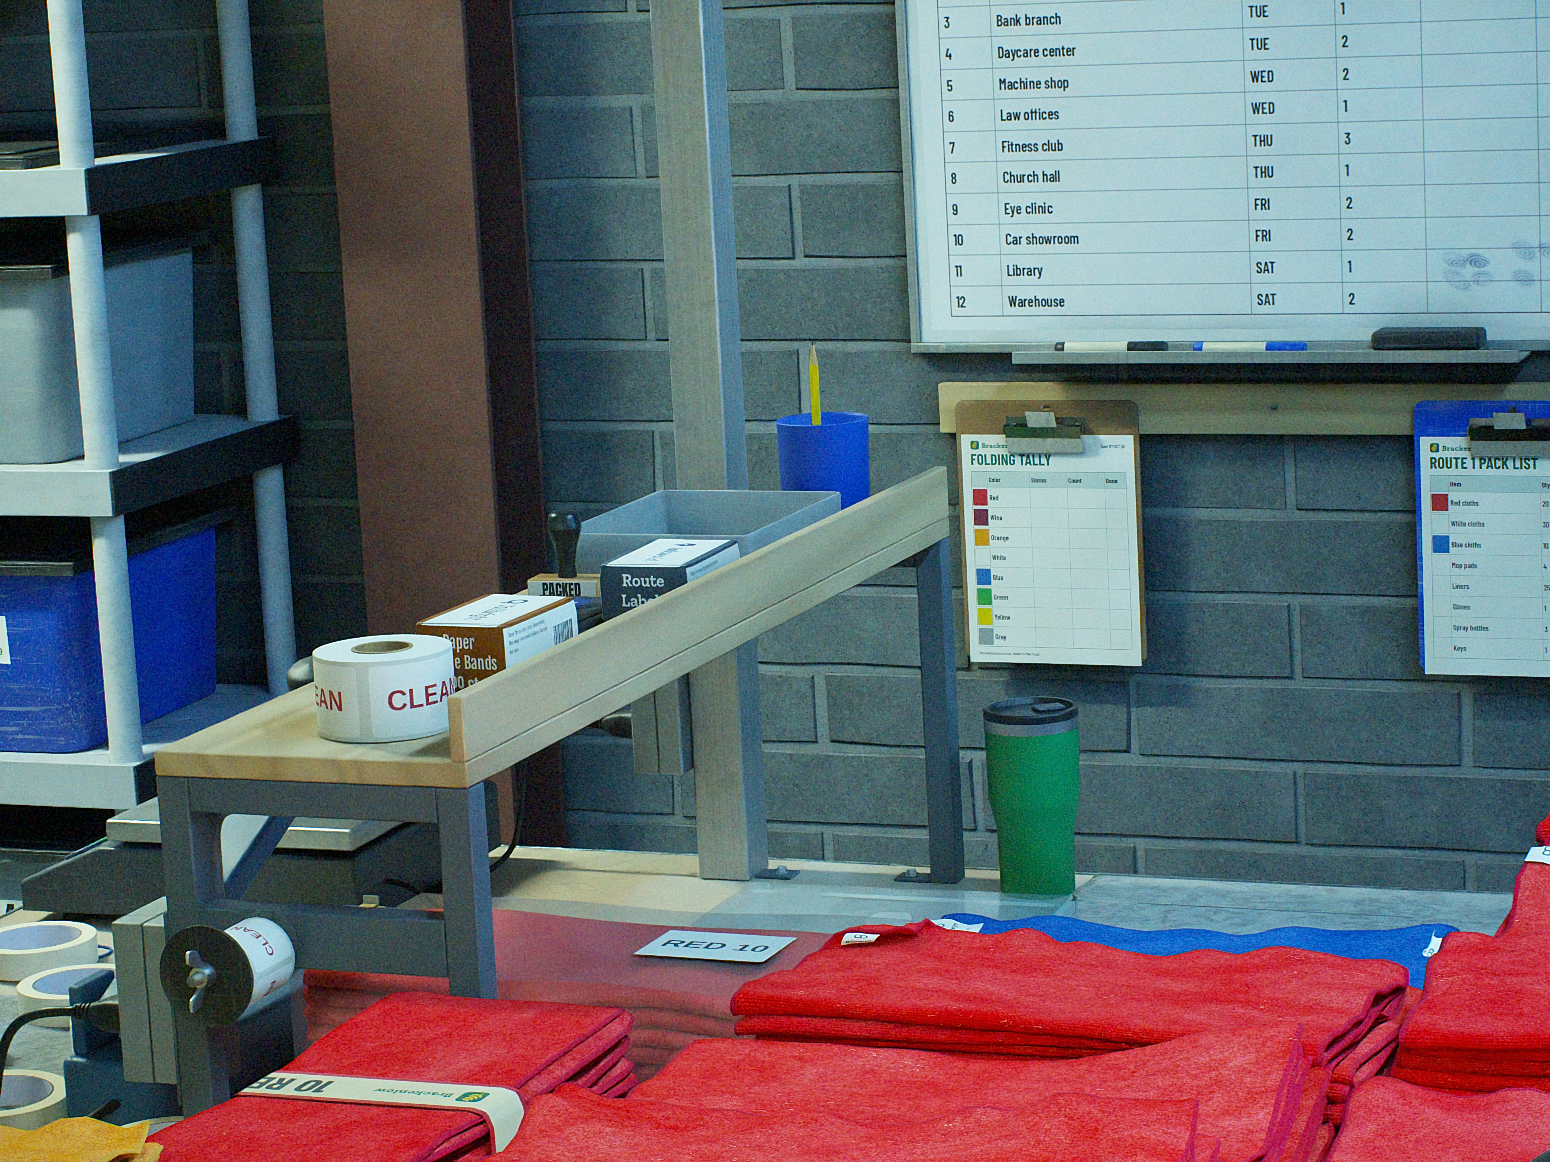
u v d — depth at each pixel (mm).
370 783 2702
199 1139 2374
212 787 2749
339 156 4951
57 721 4927
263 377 5155
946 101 4786
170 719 5109
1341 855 4795
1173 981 2568
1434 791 4736
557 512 3226
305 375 5197
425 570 5013
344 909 2745
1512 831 4709
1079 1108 2200
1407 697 4727
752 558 3133
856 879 3627
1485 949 2545
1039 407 4797
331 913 2736
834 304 4905
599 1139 2260
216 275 5219
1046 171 4756
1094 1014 2506
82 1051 2987
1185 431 4749
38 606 4897
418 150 4909
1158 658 4833
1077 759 3517
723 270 3557
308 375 5195
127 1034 2824
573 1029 2552
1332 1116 2429
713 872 3651
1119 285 4748
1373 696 4743
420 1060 2514
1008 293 4801
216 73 5164
